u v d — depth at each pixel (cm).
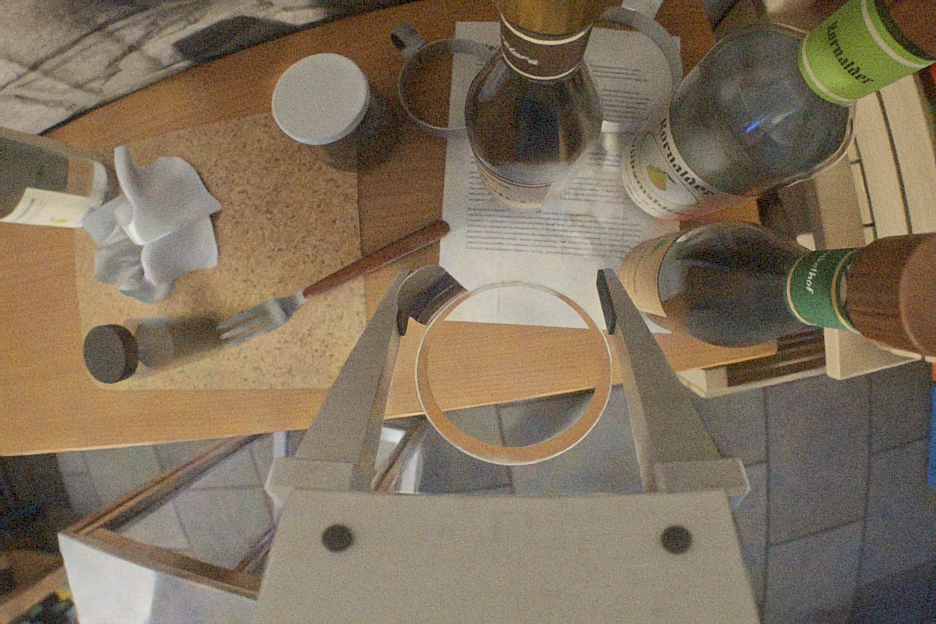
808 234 40.0
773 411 134.3
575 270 36.2
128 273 34.0
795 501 136.7
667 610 7.6
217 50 35.9
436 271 16.9
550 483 141.3
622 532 9.0
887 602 138.3
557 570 8.5
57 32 25.4
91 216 33.4
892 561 136.5
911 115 26.4
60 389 40.9
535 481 141.5
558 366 37.1
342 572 8.6
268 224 37.2
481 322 37.1
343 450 12.8
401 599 8.1
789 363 81.6
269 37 36.3
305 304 37.7
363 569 8.6
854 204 35.7
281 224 37.1
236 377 38.8
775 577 140.0
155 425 40.2
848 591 138.8
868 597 138.6
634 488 139.8
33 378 41.1
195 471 86.5
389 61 35.4
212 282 38.1
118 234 33.7
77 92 34.3
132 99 37.1
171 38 31.9
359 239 36.8
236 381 38.8
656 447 12.4
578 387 37.1
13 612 105.2
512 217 36.1
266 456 146.9
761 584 140.6
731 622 7.3
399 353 37.8
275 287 37.7
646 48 33.8
